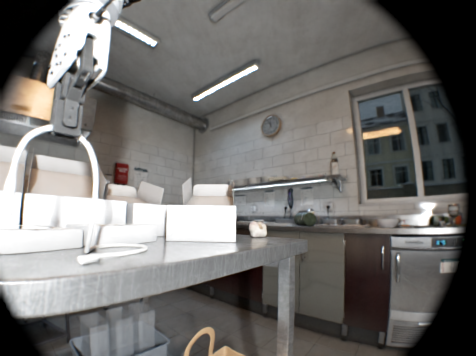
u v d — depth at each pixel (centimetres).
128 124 310.3
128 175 305.8
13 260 23.4
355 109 235.6
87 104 205.8
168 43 220.1
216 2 170.9
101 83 250.6
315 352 139.3
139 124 323.7
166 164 355.3
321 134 243.1
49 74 25.0
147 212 67.2
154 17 185.1
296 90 270.0
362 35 193.7
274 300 191.3
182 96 328.7
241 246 48.5
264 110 301.7
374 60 206.8
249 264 43.0
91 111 208.8
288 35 206.1
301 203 251.9
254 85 298.0
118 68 257.8
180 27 198.8
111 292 23.2
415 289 122.3
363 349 135.8
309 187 247.2
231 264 38.9
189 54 238.1
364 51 214.2
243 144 321.4
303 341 155.2
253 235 71.3
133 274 25.4
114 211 59.1
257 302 210.9
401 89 202.5
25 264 22.5
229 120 347.0
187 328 176.9
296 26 193.7
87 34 23.2
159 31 202.9
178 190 369.7
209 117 381.9
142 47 224.2
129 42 215.4
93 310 197.7
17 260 23.8
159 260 31.1
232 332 172.0
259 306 208.8
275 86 292.6
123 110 305.3
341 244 158.8
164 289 28.4
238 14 183.5
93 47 23.3
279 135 281.0
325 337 158.8
